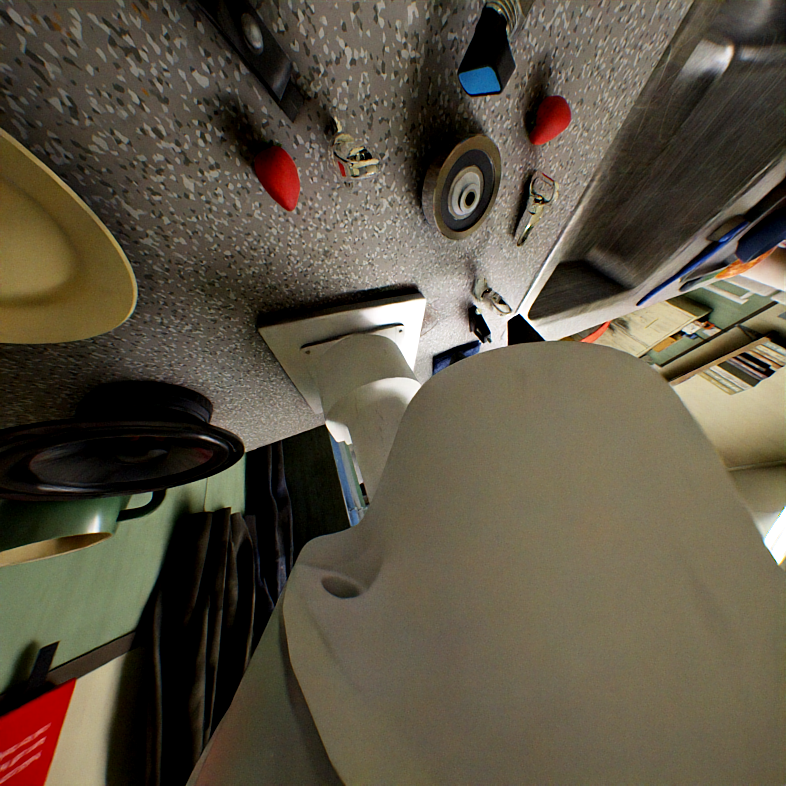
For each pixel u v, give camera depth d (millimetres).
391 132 120
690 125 351
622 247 496
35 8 61
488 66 86
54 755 302
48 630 340
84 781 318
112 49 71
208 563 609
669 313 1922
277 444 1260
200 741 416
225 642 548
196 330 163
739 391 1742
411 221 167
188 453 208
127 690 401
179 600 532
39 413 159
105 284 110
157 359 167
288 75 72
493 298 228
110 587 434
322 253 159
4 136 66
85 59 70
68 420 116
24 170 74
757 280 733
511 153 155
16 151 69
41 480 142
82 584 396
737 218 388
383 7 86
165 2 68
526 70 120
